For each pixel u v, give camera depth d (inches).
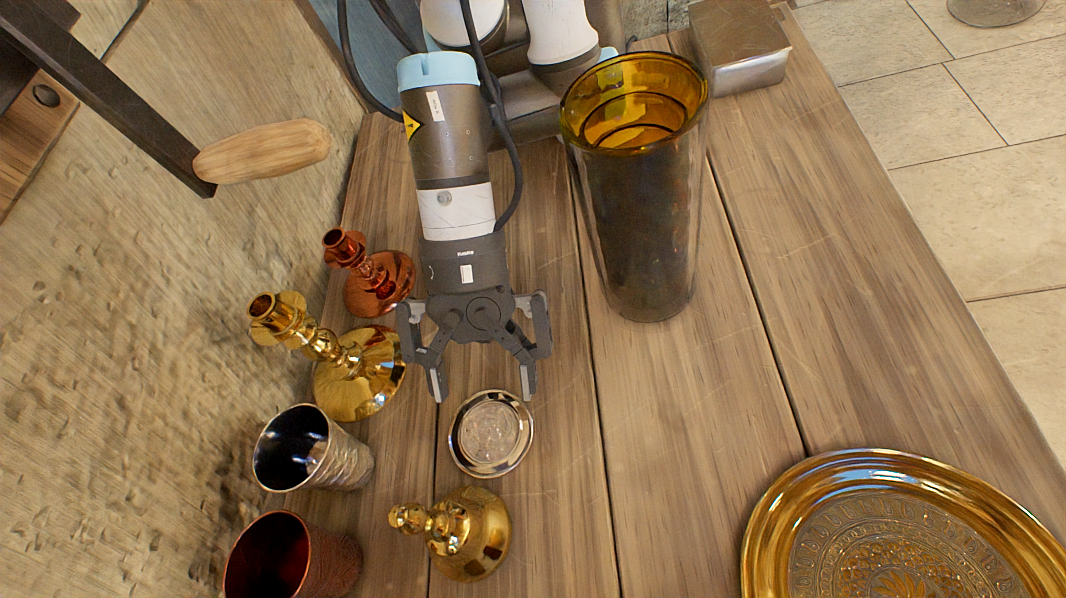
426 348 18.32
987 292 48.60
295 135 11.33
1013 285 48.30
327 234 21.35
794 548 14.63
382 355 21.35
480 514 16.25
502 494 17.71
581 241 22.46
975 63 62.59
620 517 16.34
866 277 18.22
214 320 19.12
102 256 15.39
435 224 15.30
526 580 16.13
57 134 13.61
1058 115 56.07
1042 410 42.66
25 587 12.20
